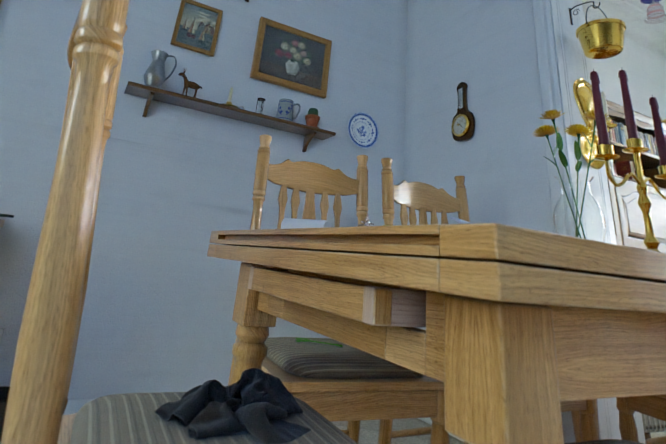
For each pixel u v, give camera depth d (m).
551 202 1.941
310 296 0.670
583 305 0.401
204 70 2.447
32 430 0.351
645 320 0.578
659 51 5.283
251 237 0.912
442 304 0.529
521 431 0.400
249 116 2.372
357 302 0.565
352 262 0.544
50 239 0.397
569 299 0.393
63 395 0.376
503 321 0.427
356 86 2.934
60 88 2.072
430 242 0.462
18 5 2.085
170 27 2.422
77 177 0.420
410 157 2.896
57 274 0.389
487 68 2.504
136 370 1.903
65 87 2.083
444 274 0.411
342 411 1.017
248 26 2.663
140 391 1.888
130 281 1.987
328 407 1.007
